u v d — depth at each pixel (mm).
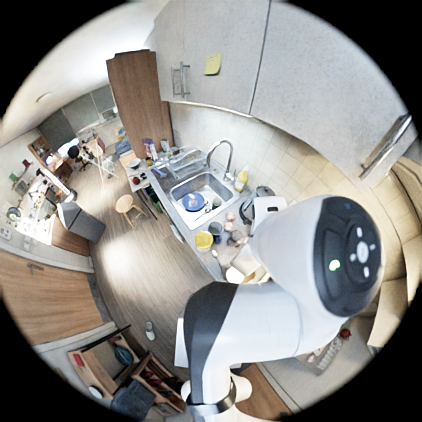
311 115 121
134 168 1132
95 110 1888
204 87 266
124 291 1025
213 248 580
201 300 83
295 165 433
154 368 427
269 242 78
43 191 977
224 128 660
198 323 63
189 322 67
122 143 1958
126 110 730
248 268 206
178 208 701
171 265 1299
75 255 864
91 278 936
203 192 975
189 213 858
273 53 69
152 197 1570
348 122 67
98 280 1016
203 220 664
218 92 249
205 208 888
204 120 750
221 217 682
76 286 612
